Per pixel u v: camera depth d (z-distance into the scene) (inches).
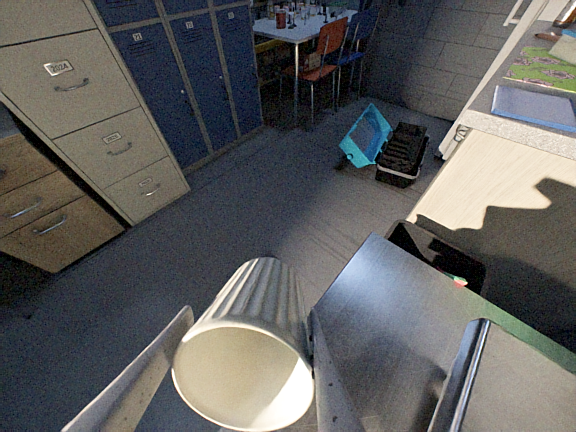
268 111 94.51
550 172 19.79
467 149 23.08
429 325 9.43
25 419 34.08
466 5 65.55
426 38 75.98
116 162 46.37
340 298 10.22
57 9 30.69
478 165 23.28
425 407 7.79
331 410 2.94
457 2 66.38
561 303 25.96
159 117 54.15
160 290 46.38
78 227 46.75
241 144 79.44
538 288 26.74
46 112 35.05
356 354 8.83
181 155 64.03
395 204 59.84
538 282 26.31
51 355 39.39
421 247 30.17
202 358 5.13
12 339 41.17
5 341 40.98
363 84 99.78
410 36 78.55
